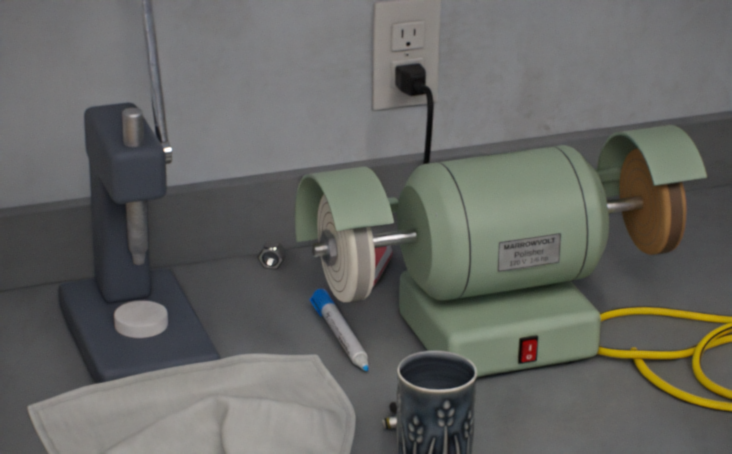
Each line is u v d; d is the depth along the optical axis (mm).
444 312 1952
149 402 1907
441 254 1892
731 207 2284
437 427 1761
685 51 2261
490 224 1892
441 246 1889
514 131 2232
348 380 1952
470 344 1923
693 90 2286
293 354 1991
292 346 2004
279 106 2125
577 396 1935
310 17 2094
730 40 2274
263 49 2092
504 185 1906
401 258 2166
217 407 1854
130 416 1888
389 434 1872
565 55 2212
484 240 1891
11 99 2025
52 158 2066
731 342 2028
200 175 2129
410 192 1928
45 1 1994
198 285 2107
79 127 2062
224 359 1927
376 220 1856
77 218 2082
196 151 2116
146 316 1955
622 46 2231
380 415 1899
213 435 1857
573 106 2243
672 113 2290
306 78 2122
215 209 2129
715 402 1915
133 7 2026
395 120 2178
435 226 1889
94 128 1917
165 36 2050
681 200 1962
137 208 1902
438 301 1970
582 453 1851
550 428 1886
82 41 2024
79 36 2021
